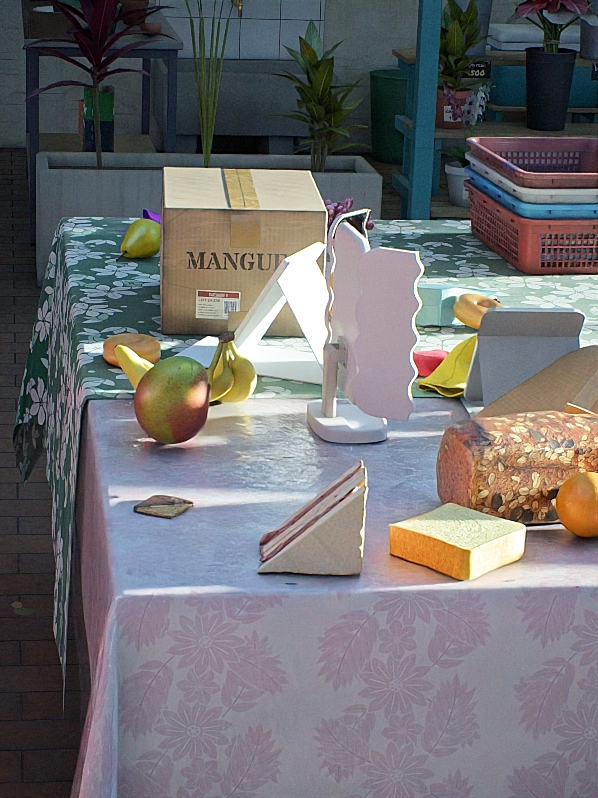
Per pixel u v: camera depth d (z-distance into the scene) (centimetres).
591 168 423.1
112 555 234.9
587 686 234.7
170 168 360.6
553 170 423.4
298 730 230.9
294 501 255.3
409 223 430.4
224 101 928.7
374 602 227.9
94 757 222.5
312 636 227.9
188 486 259.3
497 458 244.6
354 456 274.0
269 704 229.5
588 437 248.8
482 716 233.7
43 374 435.2
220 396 289.1
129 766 228.9
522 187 380.4
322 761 232.3
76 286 363.1
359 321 271.7
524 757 236.1
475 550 229.9
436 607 229.2
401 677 230.7
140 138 886.7
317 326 310.2
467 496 245.8
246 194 338.5
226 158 731.0
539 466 246.5
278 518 248.9
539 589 230.5
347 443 279.4
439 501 257.3
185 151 938.0
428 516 239.6
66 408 333.1
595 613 232.3
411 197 701.9
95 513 269.1
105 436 278.5
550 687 234.1
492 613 230.4
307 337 305.7
